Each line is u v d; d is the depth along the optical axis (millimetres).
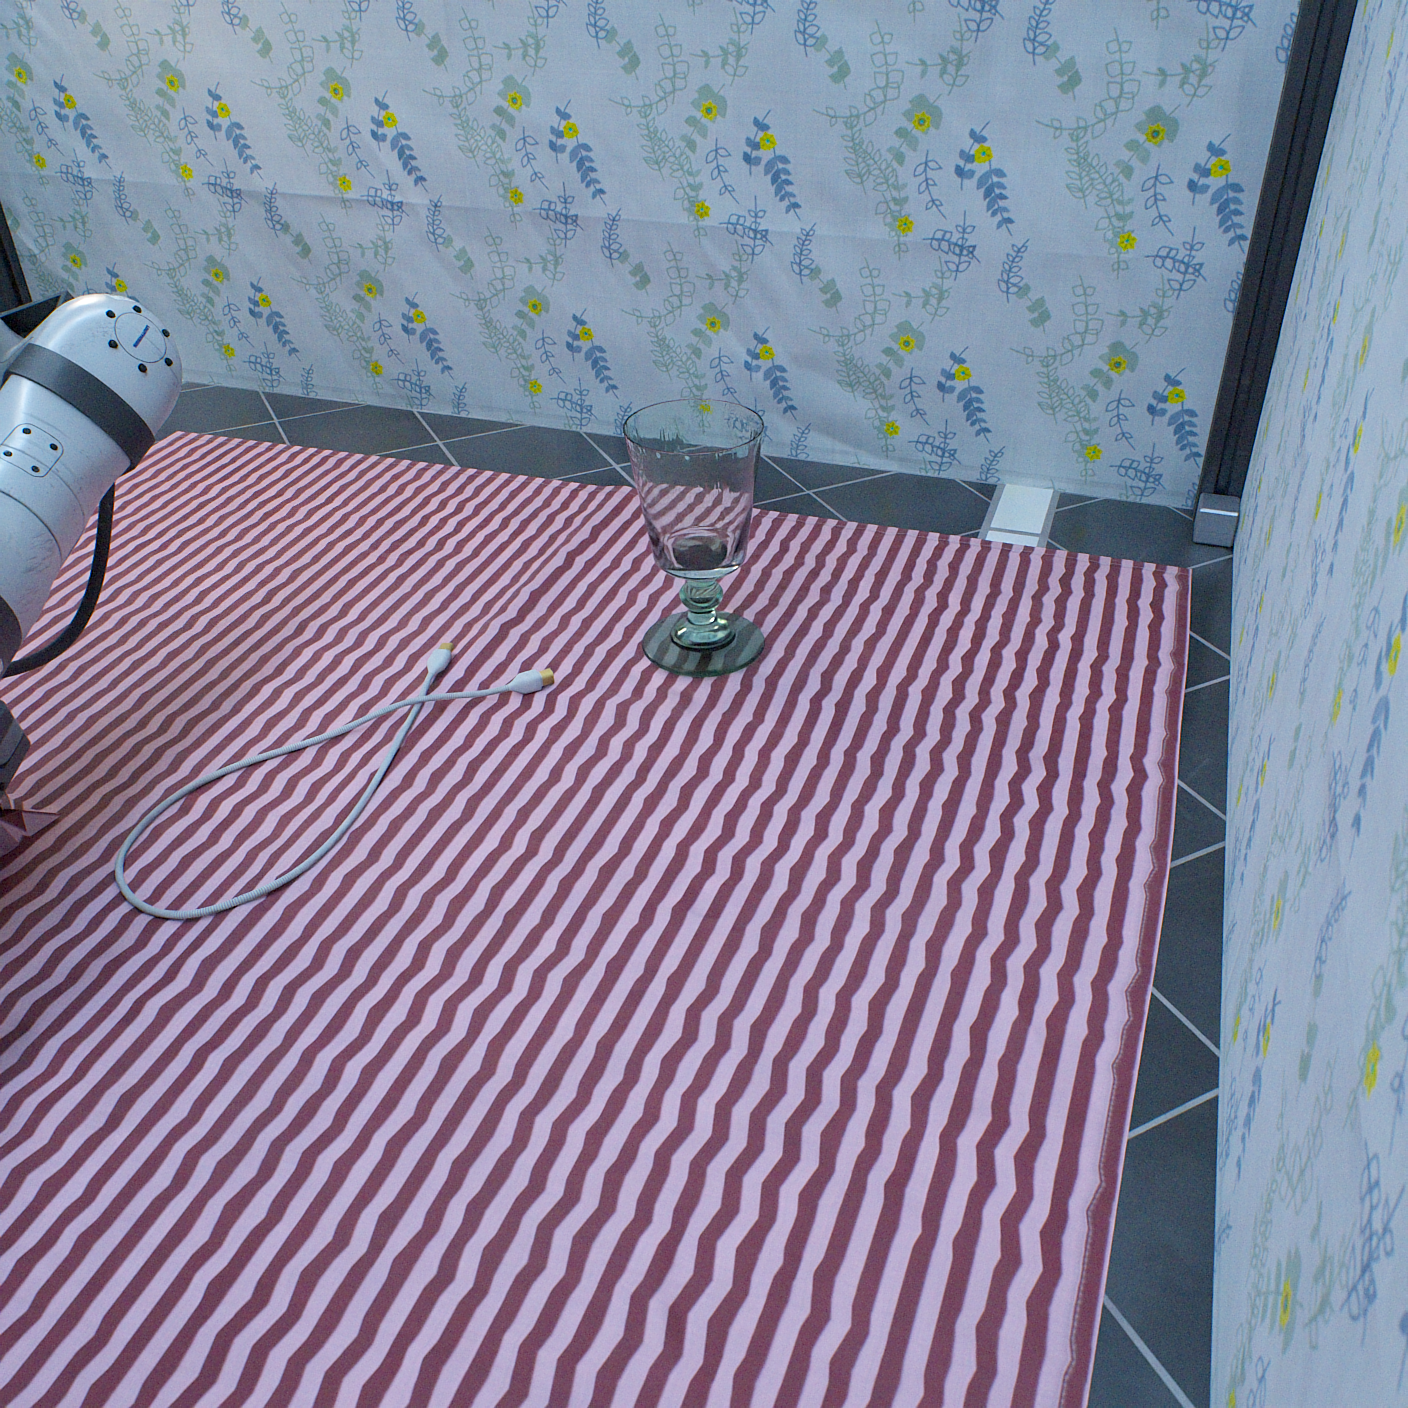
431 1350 439
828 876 632
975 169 886
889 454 1022
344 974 582
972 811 672
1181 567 889
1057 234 891
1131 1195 485
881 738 727
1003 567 891
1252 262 834
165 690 776
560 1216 480
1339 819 384
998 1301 451
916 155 893
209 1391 428
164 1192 491
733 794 686
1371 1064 299
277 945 598
